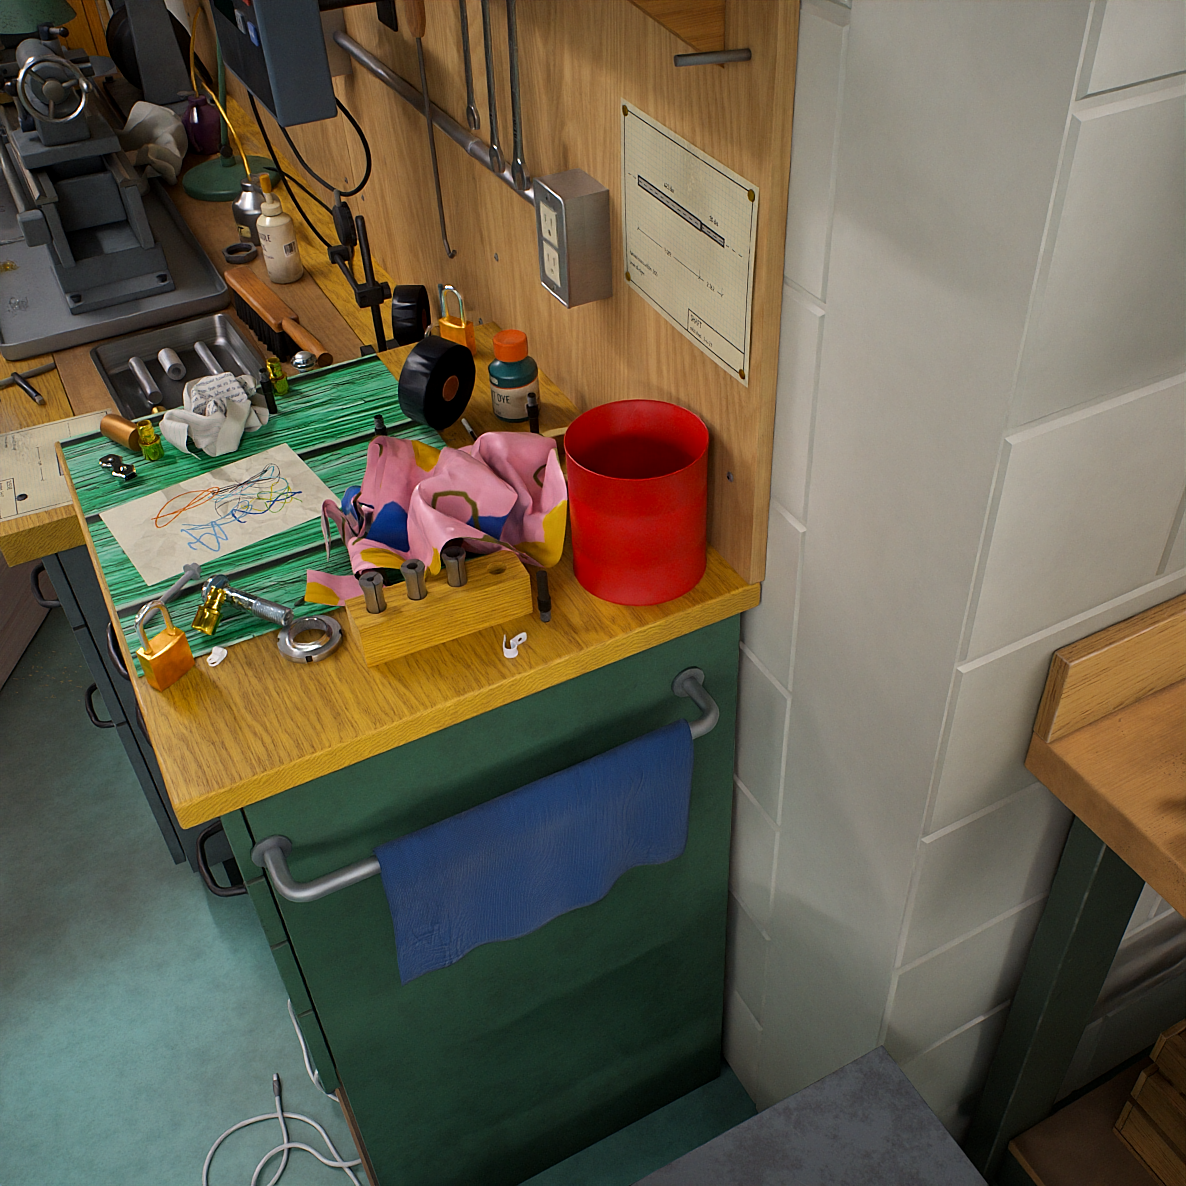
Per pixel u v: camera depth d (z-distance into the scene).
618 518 1.069
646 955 1.466
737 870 1.475
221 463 1.323
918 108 0.752
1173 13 0.640
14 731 2.330
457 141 1.391
